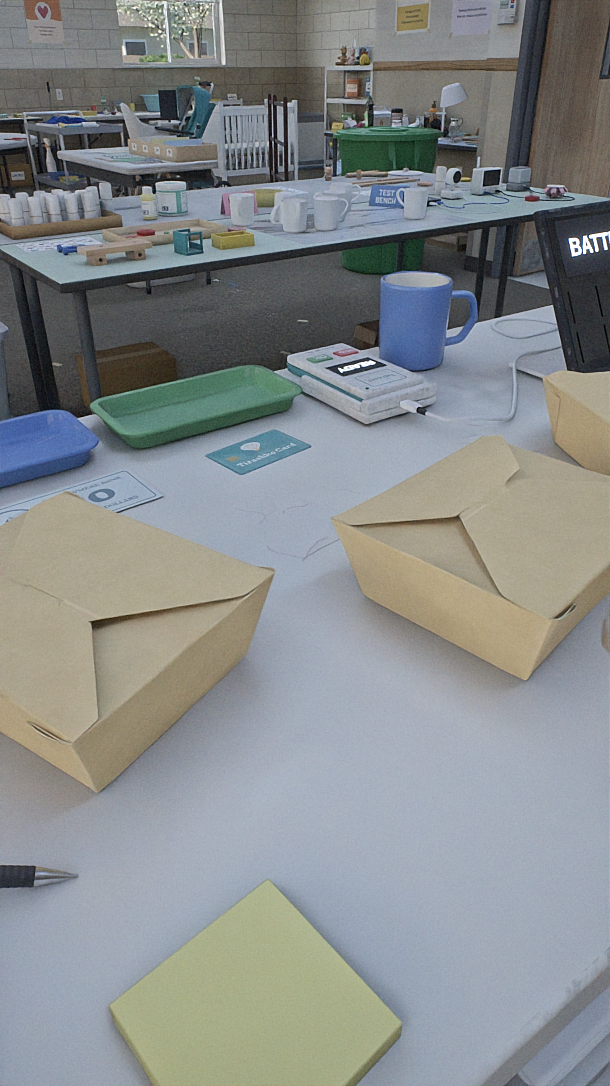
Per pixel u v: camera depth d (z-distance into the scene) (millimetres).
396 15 6277
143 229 2457
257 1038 261
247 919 298
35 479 641
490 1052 266
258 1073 252
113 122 9063
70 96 9335
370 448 689
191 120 7662
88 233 2516
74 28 9039
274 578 515
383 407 729
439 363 870
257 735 394
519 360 870
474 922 307
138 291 4787
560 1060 482
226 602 395
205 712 408
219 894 318
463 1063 263
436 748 385
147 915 310
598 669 435
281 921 297
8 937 303
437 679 429
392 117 6052
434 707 410
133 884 322
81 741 315
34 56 8930
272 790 364
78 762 328
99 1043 270
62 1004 281
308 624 472
